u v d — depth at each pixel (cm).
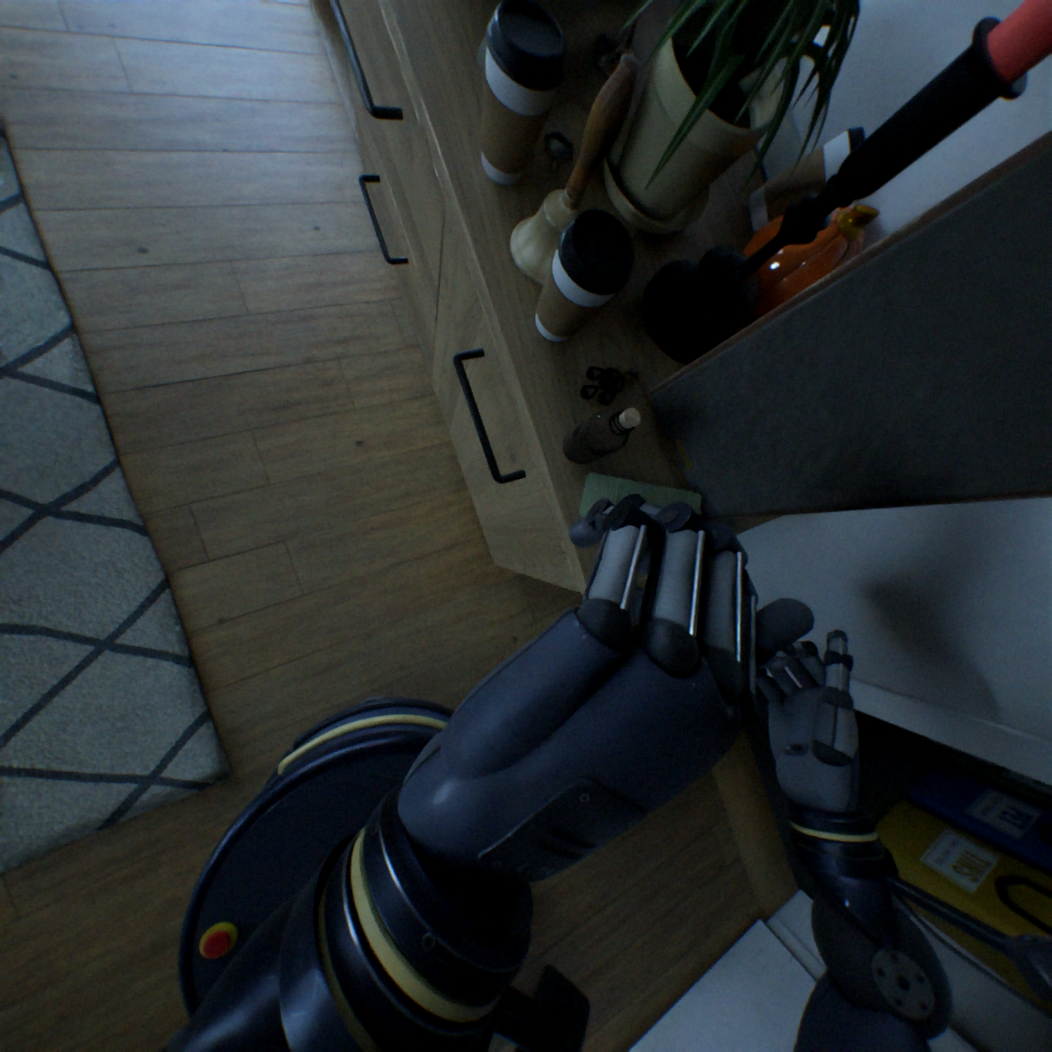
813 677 35.0
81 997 67.0
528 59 27.0
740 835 111.4
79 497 71.9
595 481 37.2
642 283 41.7
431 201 42.4
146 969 69.9
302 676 81.5
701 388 32.9
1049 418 17.0
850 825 27.4
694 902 105.7
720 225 46.1
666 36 27.2
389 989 8.2
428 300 59.6
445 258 44.4
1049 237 15.1
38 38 76.8
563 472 36.8
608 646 9.0
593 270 27.2
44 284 72.9
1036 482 18.2
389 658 87.0
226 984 9.1
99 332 75.8
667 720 9.0
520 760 9.4
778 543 66.6
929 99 21.5
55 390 72.1
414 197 48.3
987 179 16.2
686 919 104.5
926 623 49.9
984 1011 100.1
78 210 76.4
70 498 71.5
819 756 30.3
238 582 79.4
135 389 76.9
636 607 106.0
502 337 36.1
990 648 44.7
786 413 27.3
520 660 9.7
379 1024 7.9
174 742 72.9
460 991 8.3
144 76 81.9
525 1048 12.6
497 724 9.3
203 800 74.5
